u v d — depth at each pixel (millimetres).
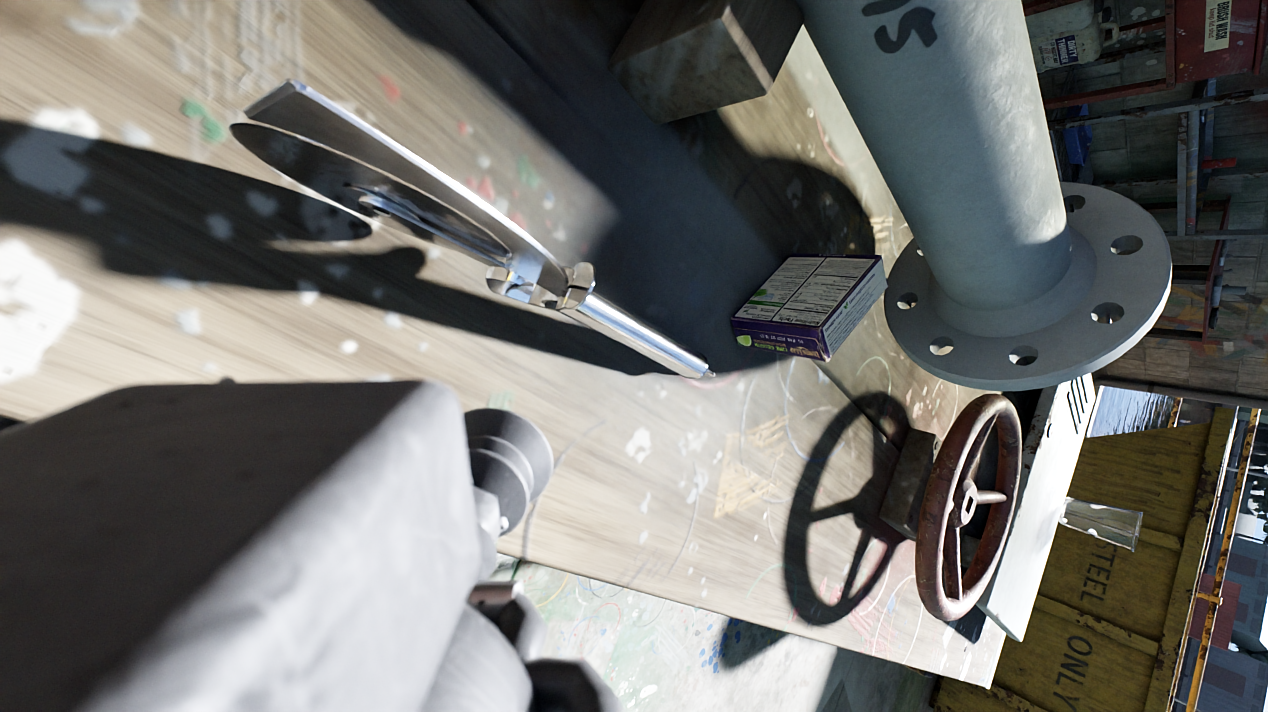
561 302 219
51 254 167
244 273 199
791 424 452
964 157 291
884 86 266
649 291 326
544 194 273
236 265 197
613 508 335
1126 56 2096
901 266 493
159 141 179
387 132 223
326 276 216
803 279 375
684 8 252
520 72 256
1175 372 3868
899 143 295
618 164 300
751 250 383
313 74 203
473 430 107
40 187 163
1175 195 2610
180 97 180
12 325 164
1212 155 2357
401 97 224
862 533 572
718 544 410
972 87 260
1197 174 2072
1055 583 3026
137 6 171
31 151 161
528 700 57
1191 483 2862
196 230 188
